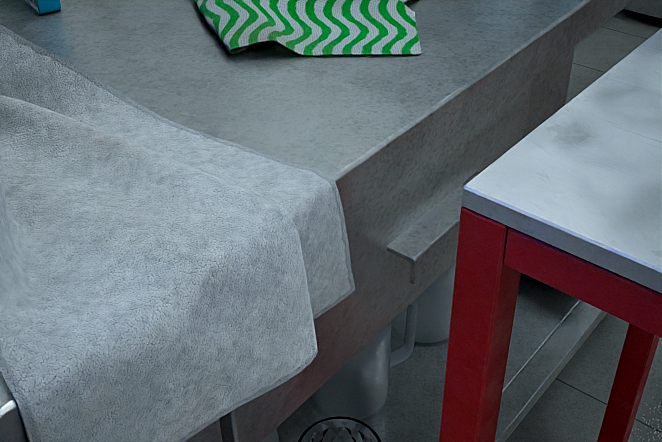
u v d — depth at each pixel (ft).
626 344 3.497
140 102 1.926
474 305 1.837
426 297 4.674
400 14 2.264
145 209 1.541
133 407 1.376
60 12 2.355
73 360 1.270
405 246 2.031
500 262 1.726
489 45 2.135
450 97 1.925
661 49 2.174
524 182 1.697
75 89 1.818
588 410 4.843
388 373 4.223
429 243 2.039
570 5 2.331
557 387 4.987
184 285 1.406
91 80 1.827
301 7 2.287
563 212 1.613
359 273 1.975
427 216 2.127
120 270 1.425
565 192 1.667
